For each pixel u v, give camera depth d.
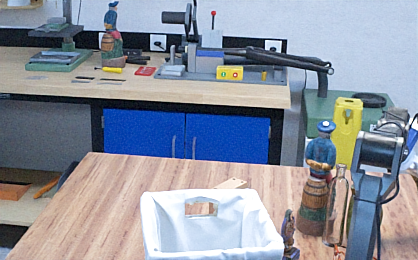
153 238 1.249
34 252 1.437
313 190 1.520
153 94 2.366
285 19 2.931
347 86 3.010
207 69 2.600
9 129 3.278
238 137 2.435
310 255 1.470
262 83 2.504
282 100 2.322
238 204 1.332
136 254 1.453
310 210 1.536
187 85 2.458
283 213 1.681
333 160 1.498
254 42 2.956
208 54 2.588
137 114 2.446
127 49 2.937
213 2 2.938
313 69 2.533
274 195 1.789
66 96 2.454
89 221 1.600
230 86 2.464
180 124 2.441
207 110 2.414
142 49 3.024
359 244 1.018
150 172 1.921
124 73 2.614
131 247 1.483
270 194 1.795
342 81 3.004
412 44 2.905
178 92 2.359
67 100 2.459
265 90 2.424
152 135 2.469
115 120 2.464
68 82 2.454
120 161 1.998
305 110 2.700
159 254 1.076
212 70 2.599
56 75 2.555
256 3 2.919
